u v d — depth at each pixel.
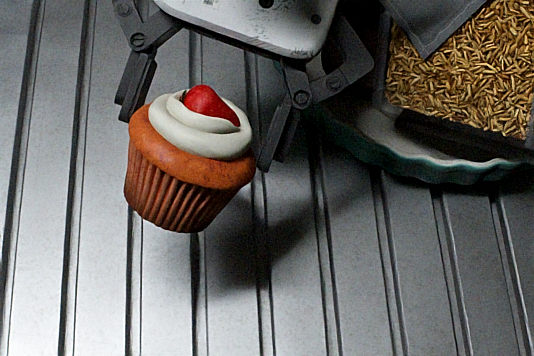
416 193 0.567
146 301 0.516
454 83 0.501
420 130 0.573
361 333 0.513
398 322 0.530
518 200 0.569
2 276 0.522
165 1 0.417
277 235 0.545
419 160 0.531
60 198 0.550
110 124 0.582
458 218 0.559
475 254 0.545
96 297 0.515
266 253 0.551
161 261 0.530
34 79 0.601
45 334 0.500
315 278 0.530
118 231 0.540
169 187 0.413
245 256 0.536
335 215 0.555
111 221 0.543
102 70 0.607
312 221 0.552
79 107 0.603
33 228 0.537
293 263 0.535
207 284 0.524
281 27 0.419
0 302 0.513
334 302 0.529
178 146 0.405
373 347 0.508
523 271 0.541
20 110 0.586
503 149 0.535
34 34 0.636
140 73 0.430
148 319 0.510
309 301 0.522
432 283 0.533
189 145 0.403
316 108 0.552
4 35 0.619
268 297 0.535
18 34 0.621
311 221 0.551
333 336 0.523
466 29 0.486
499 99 0.485
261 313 0.529
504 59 0.475
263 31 0.419
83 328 0.504
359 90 0.575
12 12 0.632
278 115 0.434
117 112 0.588
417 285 0.532
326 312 0.531
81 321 0.506
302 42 0.420
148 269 0.527
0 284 0.516
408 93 0.526
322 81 0.441
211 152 0.406
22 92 0.594
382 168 0.576
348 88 0.576
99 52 0.615
